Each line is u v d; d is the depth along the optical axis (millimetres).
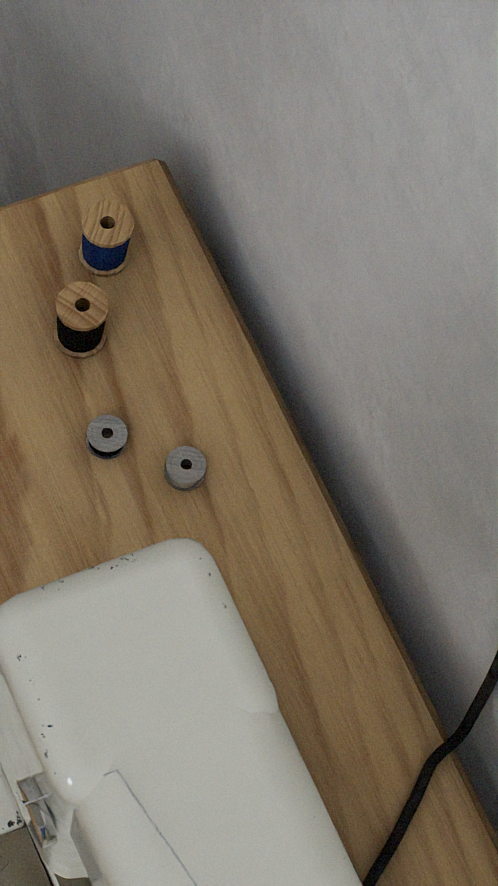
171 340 1080
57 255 1094
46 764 690
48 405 1056
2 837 898
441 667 1032
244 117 1032
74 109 1340
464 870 976
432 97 813
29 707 693
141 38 1149
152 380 1069
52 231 1100
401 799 988
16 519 1028
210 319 1088
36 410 1054
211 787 683
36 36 1370
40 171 1489
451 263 852
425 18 793
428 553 995
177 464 1039
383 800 987
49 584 712
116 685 694
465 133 795
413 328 916
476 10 749
